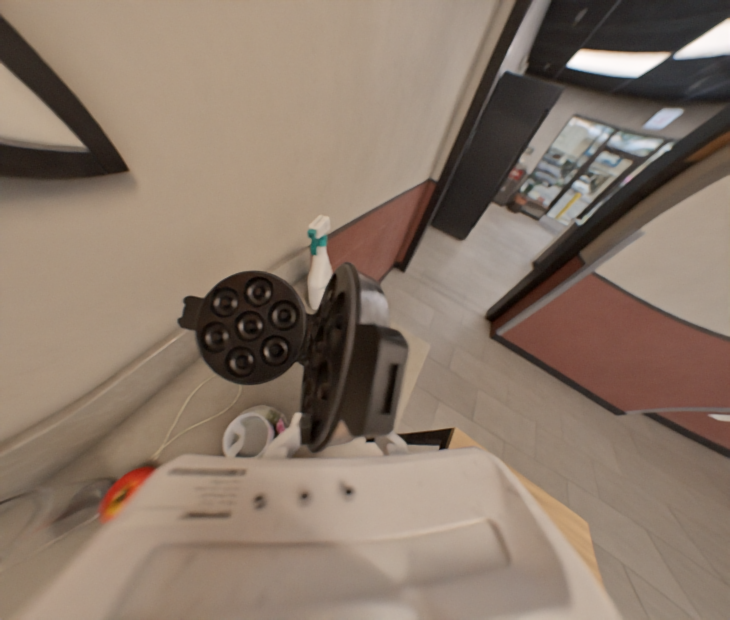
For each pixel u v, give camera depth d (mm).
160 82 171
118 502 214
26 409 205
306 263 608
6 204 141
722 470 1434
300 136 361
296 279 607
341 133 449
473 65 927
